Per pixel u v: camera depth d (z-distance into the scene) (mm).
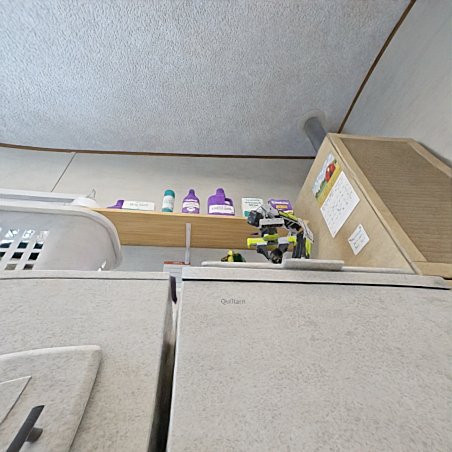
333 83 1981
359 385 494
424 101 1523
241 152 2297
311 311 580
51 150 1997
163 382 608
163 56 1680
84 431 427
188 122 2018
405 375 521
